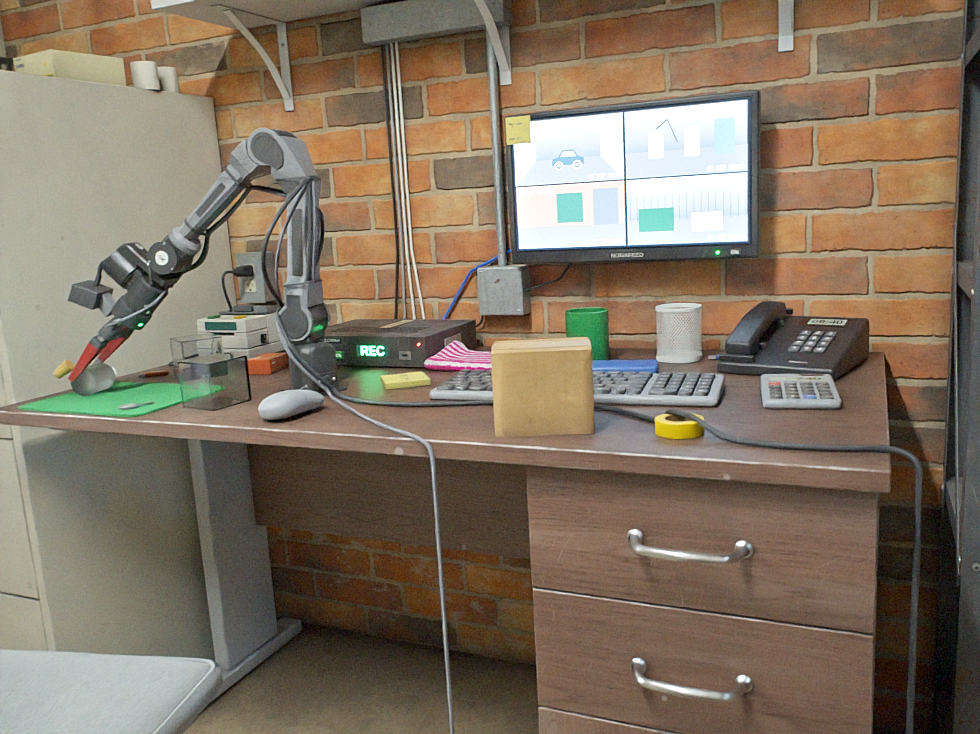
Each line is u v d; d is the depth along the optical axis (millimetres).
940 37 1389
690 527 1006
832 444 986
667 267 1642
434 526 1779
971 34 1361
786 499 953
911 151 1437
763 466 937
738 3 1501
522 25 1666
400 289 1893
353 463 1832
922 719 1611
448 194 1800
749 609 996
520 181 1639
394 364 1619
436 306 1864
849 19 1436
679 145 1506
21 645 1679
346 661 2003
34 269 1576
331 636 2126
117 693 1068
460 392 1317
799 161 1511
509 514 1700
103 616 1739
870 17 1423
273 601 2050
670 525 1015
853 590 943
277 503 1942
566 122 1580
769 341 1433
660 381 1270
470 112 1745
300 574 2174
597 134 1561
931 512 1534
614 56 1606
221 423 1262
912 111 1425
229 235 2057
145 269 1467
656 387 1240
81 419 1367
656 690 1020
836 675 969
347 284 1947
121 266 1468
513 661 1960
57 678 1108
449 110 1763
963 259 1426
